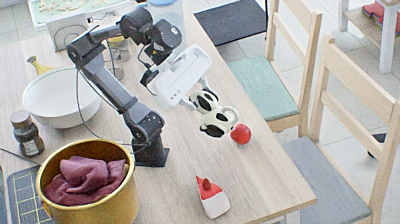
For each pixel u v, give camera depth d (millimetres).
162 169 1783
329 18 3626
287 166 1733
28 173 1835
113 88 1724
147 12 1485
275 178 1704
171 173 1766
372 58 3283
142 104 1744
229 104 1972
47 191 1565
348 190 2012
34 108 1992
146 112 1739
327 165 2107
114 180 1543
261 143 1817
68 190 1514
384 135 2674
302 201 1630
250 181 1706
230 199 1665
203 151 1820
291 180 1691
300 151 2173
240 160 1773
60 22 2269
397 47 3330
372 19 3313
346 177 2090
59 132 1967
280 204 1631
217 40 3379
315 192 2017
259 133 1851
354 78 1881
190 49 1532
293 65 3320
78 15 2276
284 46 3465
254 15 3529
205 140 1856
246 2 3650
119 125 1958
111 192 1509
